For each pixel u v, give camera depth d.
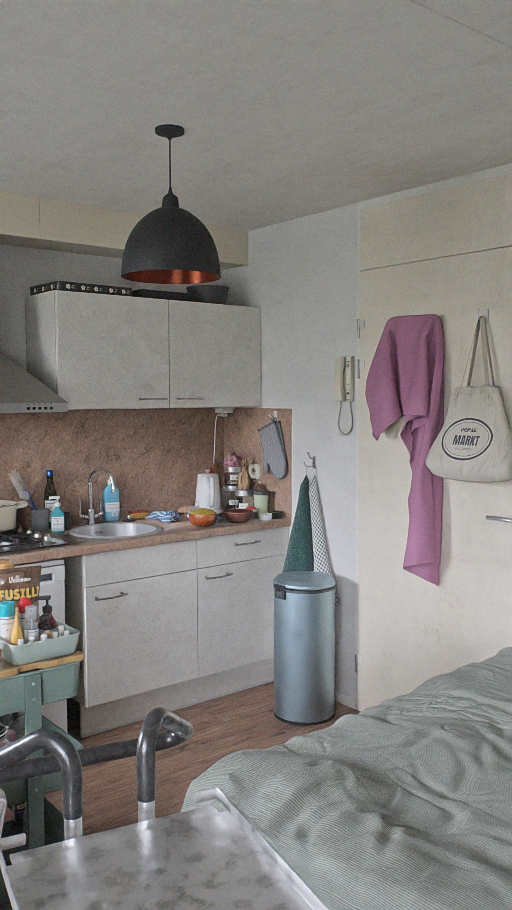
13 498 3.897
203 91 2.390
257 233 4.368
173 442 4.464
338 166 3.180
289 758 1.925
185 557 3.863
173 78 2.291
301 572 3.912
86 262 4.079
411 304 3.542
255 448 4.462
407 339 3.504
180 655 3.875
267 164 3.150
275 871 1.076
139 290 3.954
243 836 1.162
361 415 3.807
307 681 3.740
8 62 2.178
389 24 1.961
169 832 1.173
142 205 3.825
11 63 2.184
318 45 2.077
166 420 4.427
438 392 3.364
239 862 1.097
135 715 3.802
